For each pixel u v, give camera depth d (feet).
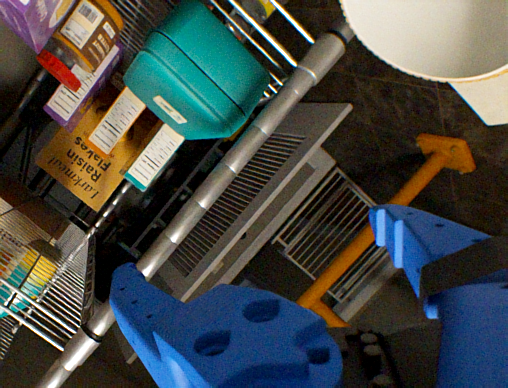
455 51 0.766
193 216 1.428
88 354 1.548
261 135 1.369
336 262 6.900
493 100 1.206
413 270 0.312
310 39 1.330
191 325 0.214
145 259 1.471
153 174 2.669
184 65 1.436
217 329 0.199
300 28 1.320
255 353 0.177
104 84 2.787
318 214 10.369
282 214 10.220
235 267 10.513
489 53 0.712
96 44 2.054
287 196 10.157
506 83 1.127
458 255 0.245
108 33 2.057
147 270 1.470
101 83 2.659
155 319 0.305
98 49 2.078
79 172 3.238
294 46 7.088
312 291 6.972
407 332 0.187
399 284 10.622
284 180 7.598
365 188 10.069
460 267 0.236
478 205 7.294
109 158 3.216
